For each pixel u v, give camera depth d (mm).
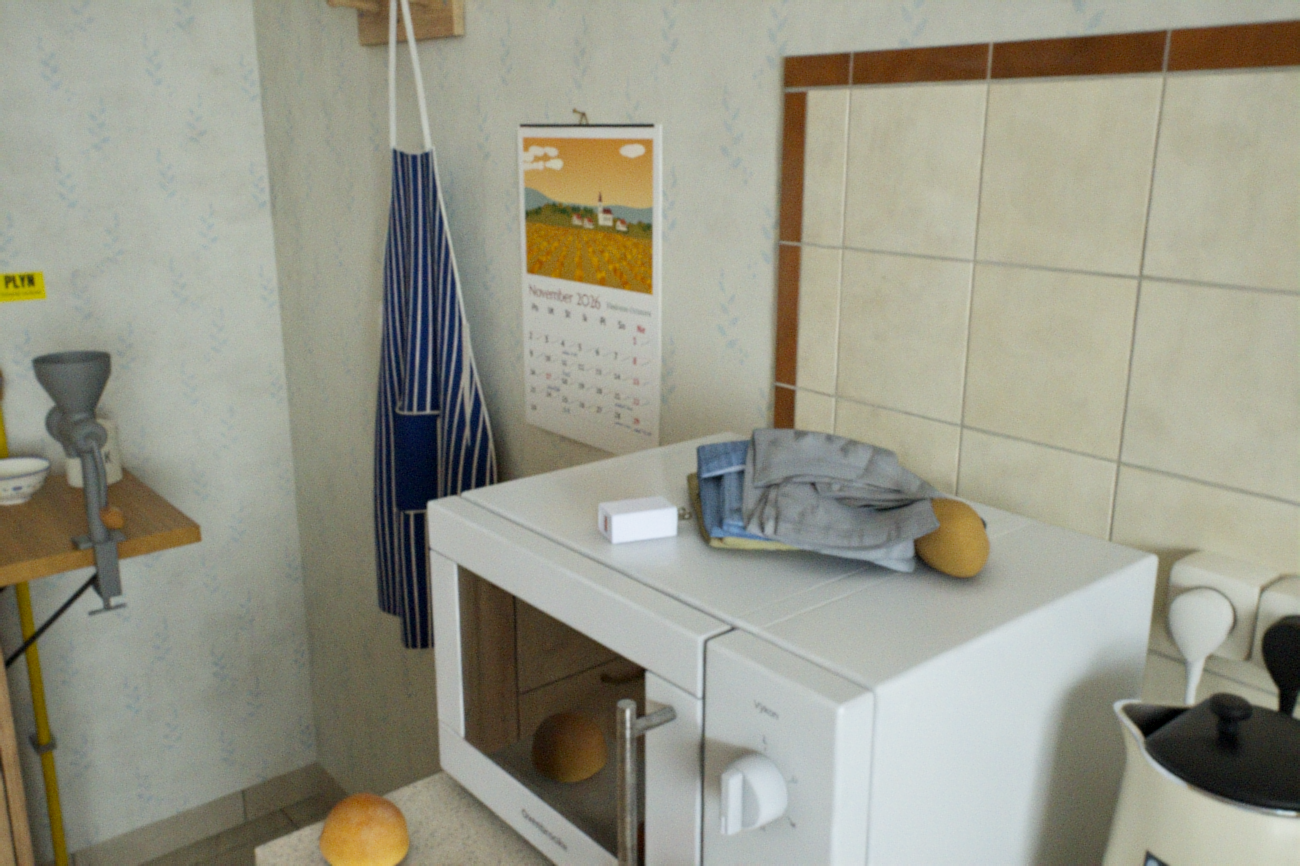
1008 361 994
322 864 904
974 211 995
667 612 730
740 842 696
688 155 1280
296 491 2378
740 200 1228
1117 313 910
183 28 2065
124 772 2271
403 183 1698
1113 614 799
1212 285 851
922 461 1084
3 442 1959
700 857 736
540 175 1501
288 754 2500
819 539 782
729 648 679
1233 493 863
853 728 620
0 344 1976
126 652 2224
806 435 893
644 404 1410
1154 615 929
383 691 2198
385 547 1909
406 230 1718
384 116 1813
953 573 768
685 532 870
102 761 2238
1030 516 1003
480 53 1570
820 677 644
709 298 1292
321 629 2398
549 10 1434
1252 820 623
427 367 1722
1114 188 895
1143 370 901
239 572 2341
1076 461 960
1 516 1710
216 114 2131
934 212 1027
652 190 1331
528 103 1502
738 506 837
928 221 1034
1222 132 827
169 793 2340
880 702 632
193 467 2235
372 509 2099
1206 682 905
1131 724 705
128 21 2005
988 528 881
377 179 1867
